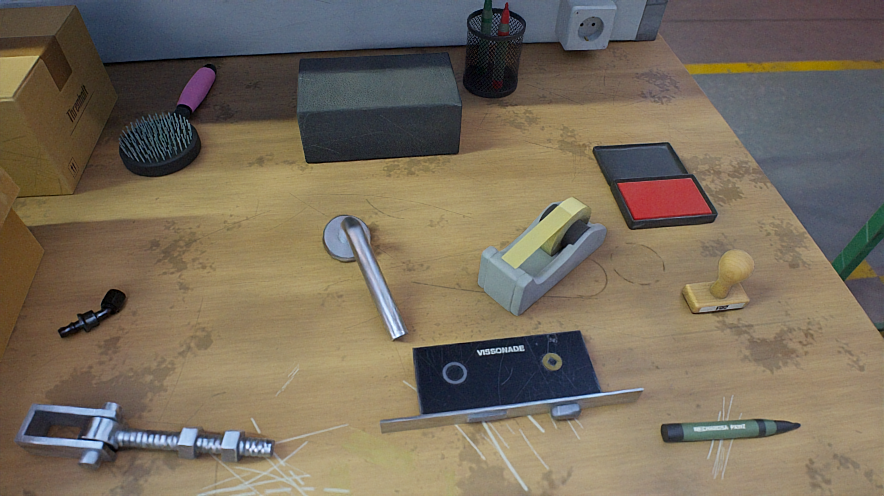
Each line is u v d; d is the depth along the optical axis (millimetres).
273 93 802
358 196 672
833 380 534
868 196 2060
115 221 631
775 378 534
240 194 667
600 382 525
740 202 693
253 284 582
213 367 518
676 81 867
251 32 829
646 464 475
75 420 461
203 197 661
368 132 681
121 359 519
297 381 513
